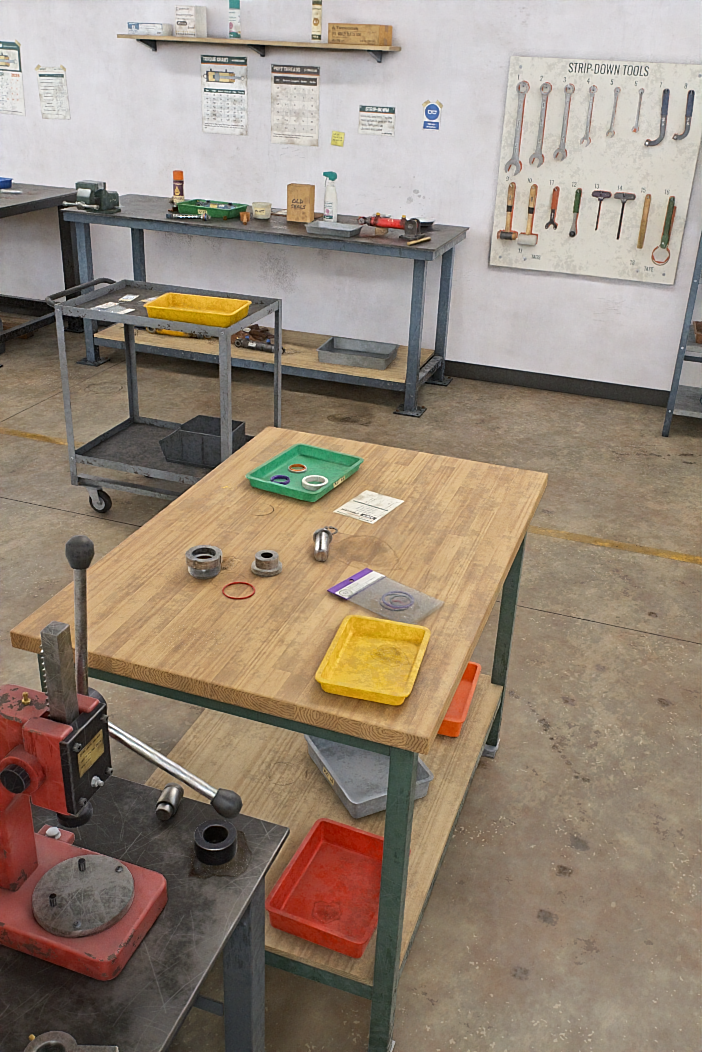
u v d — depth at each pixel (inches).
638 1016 81.51
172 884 51.90
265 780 91.93
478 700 104.42
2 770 43.77
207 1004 60.72
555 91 201.26
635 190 203.79
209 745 96.12
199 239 243.49
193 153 234.80
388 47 201.87
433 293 228.85
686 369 216.42
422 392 224.17
